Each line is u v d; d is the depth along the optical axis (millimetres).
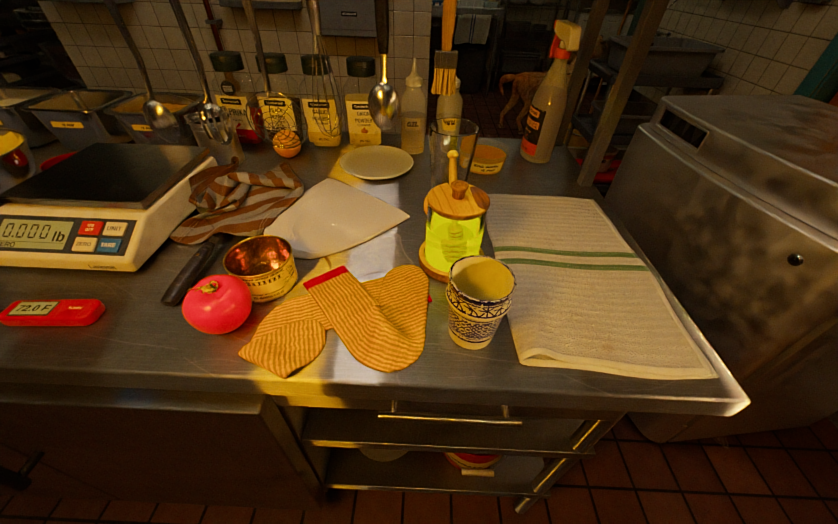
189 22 1831
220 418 518
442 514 1034
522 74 3099
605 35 4053
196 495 840
